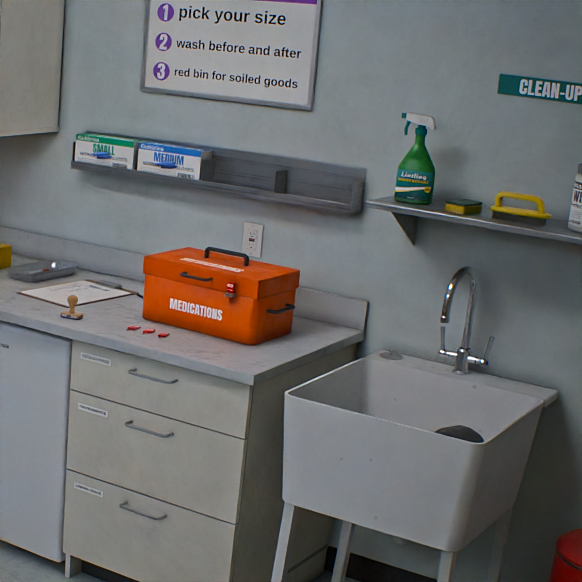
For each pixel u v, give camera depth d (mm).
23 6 3839
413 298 3522
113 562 3613
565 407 3319
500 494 3137
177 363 3274
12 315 3591
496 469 3021
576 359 3269
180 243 3963
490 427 3330
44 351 3603
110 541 3600
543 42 3114
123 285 4011
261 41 3605
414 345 3555
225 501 3313
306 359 3361
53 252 4273
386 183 3487
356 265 3607
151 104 3902
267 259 3784
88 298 3795
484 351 3427
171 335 3455
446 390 3390
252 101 3667
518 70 3174
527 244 3278
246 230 3798
